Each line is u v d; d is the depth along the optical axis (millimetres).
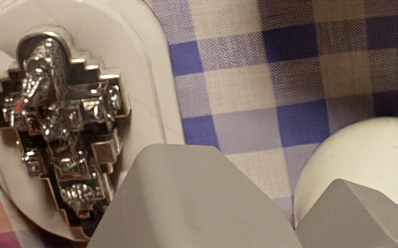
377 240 159
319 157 271
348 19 268
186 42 268
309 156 281
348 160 259
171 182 131
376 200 172
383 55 277
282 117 289
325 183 260
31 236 314
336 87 284
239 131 292
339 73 280
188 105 283
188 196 129
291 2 263
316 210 180
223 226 125
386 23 270
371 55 277
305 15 266
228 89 281
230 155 298
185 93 280
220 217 127
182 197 128
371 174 252
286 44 272
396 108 291
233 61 274
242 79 279
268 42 271
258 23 266
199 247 116
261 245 125
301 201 271
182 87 279
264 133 293
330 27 269
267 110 287
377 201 172
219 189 137
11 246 316
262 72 278
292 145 297
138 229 128
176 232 118
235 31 267
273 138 295
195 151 147
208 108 285
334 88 284
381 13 267
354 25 269
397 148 258
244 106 285
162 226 120
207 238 119
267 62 276
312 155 278
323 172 264
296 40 271
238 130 291
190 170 139
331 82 282
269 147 297
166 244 116
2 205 303
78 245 318
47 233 313
